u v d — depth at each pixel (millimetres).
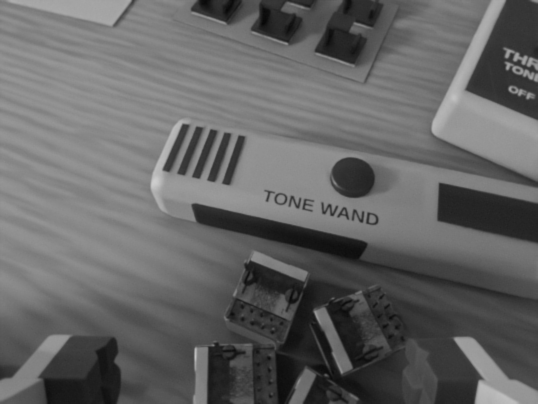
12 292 133
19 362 123
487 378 79
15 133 165
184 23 199
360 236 123
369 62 188
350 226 123
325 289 136
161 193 130
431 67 188
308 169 131
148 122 169
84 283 135
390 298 135
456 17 206
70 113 170
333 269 139
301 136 167
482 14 208
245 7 205
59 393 79
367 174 127
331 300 115
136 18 201
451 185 128
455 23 204
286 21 196
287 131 168
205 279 137
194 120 141
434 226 122
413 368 92
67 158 159
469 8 210
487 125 148
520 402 73
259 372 109
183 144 135
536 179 155
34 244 142
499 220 122
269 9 195
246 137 137
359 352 111
